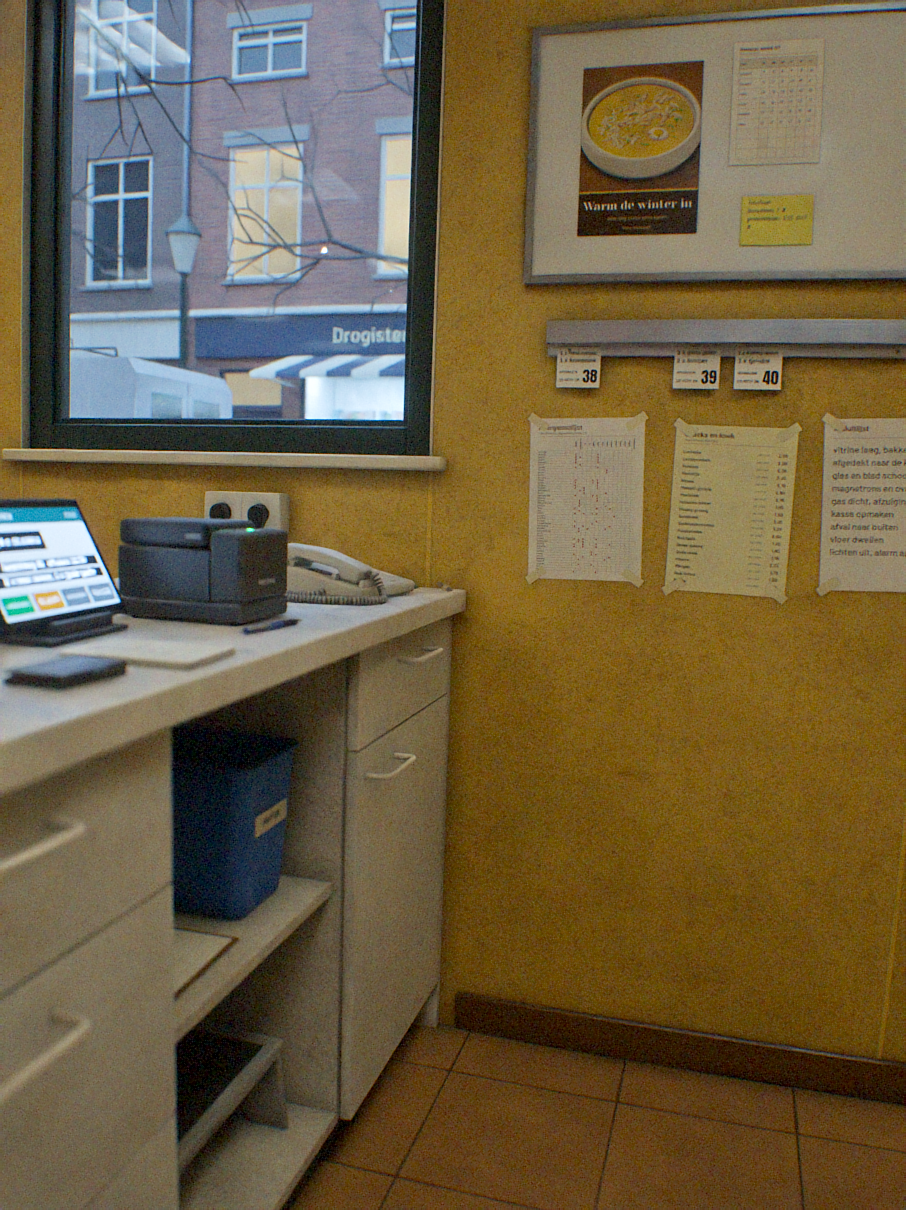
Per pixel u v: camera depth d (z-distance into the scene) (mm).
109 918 860
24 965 752
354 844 1458
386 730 1560
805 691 1733
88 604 1192
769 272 1661
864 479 1668
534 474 1826
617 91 1703
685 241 1700
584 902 1886
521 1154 1595
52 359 2128
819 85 1610
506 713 1891
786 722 1748
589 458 1796
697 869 1819
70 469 2109
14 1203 750
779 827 1769
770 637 1741
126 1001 893
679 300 1725
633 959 1870
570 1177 1541
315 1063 1505
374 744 1510
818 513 1697
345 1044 1498
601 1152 1605
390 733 1580
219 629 1253
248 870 1314
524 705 1880
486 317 1824
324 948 1479
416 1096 1746
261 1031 1526
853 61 1593
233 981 1169
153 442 2073
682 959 1844
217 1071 1358
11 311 2112
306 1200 1468
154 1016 941
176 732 1477
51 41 2048
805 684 1732
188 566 1294
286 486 1971
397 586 1729
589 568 1817
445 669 1871
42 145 2078
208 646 1062
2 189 2089
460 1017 1970
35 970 765
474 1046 1917
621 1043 1881
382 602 1597
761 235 1662
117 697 834
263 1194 1315
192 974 1155
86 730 773
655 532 1779
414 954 1794
